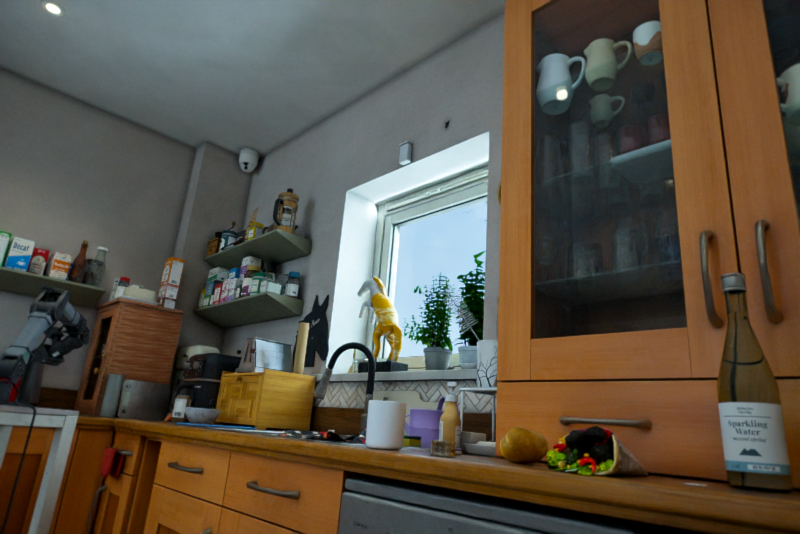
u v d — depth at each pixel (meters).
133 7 2.161
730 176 0.954
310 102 2.702
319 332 2.333
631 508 0.673
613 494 0.686
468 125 2.003
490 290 1.717
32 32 2.355
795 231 0.859
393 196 2.511
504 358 1.200
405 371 1.858
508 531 0.789
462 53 2.144
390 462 0.984
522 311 1.198
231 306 2.662
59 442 1.678
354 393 2.056
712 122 1.003
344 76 2.480
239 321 2.819
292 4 2.079
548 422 1.081
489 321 1.686
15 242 2.395
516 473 0.794
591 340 1.062
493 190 1.823
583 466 0.772
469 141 1.993
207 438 1.525
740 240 0.914
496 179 1.827
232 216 3.197
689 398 0.906
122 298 2.486
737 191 0.939
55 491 1.656
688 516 0.625
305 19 2.151
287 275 2.609
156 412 2.479
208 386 2.284
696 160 1.005
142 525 1.879
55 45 2.428
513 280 1.239
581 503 0.721
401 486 1.005
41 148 2.686
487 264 1.755
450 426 1.256
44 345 2.143
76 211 2.747
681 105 1.056
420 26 2.138
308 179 2.794
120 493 1.936
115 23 2.259
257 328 2.765
